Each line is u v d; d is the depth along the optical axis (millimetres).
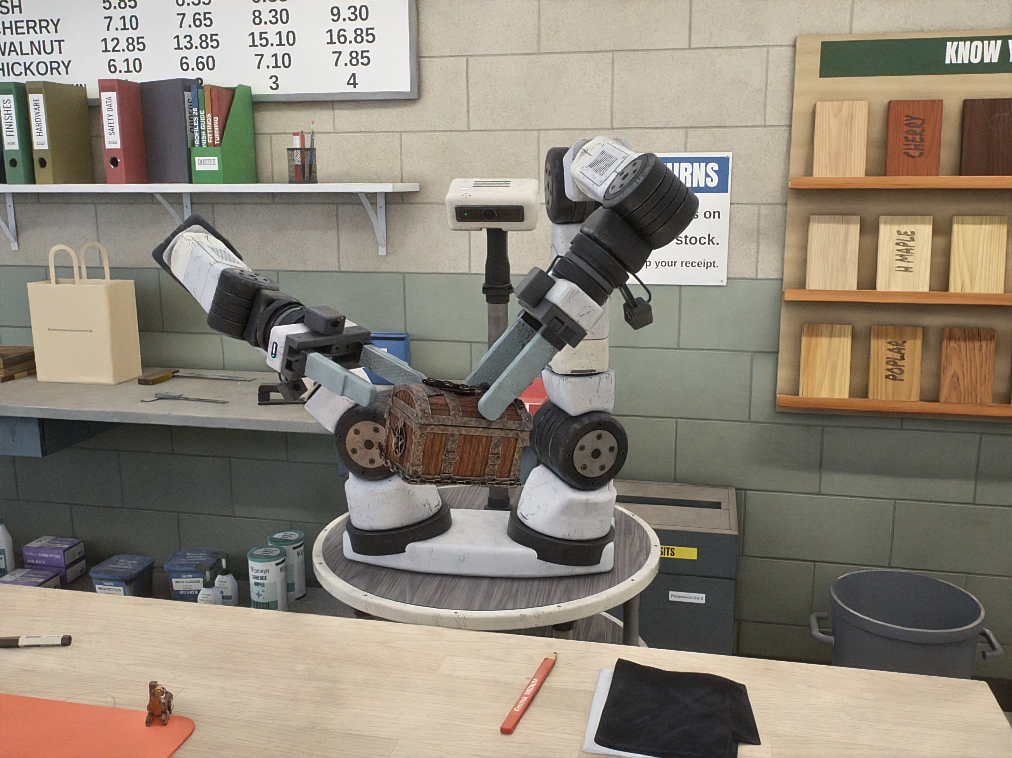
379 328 2843
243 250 2886
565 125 2605
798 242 2524
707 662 1129
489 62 2614
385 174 2742
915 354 2489
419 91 2672
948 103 2379
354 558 1478
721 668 1115
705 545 2365
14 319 3109
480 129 2657
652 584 2416
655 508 2528
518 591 1374
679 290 2630
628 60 2535
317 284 2857
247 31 2723
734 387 2652
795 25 2431
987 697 1051
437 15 2618
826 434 2624
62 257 3024
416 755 948
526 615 1306
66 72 2870
